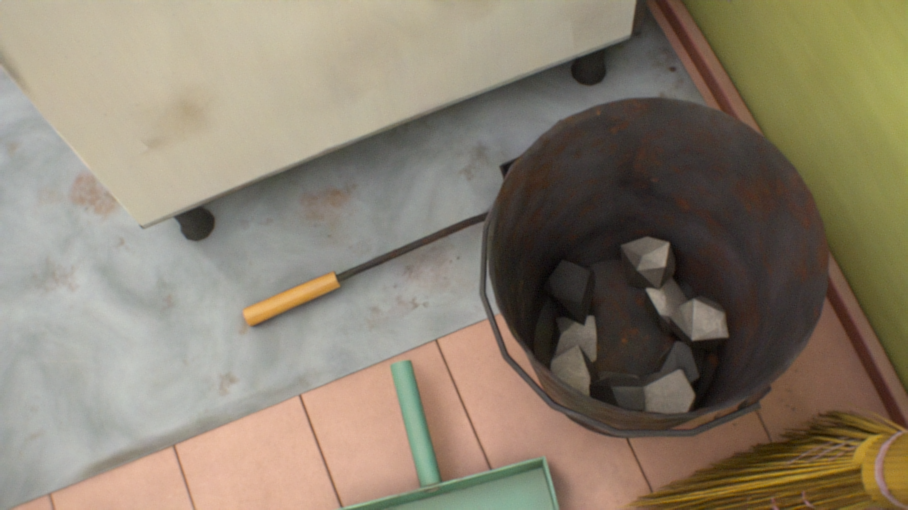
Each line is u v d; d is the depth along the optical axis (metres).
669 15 1.204
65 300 1.141
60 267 1.157
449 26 0.934
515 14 0.958
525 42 1.011
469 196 1.152
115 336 1.121
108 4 0.723
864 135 0.896
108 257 1.157
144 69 0.810
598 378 1.010
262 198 1.170
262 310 1.097
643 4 1.030
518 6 0.947
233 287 1.133
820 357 1.060
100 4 0.719
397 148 1.180
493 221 0.816
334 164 1.179
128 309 1.132
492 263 0.806
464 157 1.170
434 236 1.096
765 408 1.046
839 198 0.998
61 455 1.075
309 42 0.871
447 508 1.029
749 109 1.133
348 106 0.991
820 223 0.797
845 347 1.062
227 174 1.014
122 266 1.151
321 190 1.168
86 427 1.085
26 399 1.101
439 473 1.002
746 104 1.135
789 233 0.852
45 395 1.101
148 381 1.100
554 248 1.019
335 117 1.000
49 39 0.728
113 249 1.160
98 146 0.879
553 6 0.970
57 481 1.065
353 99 0.983
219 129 0.936
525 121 1.182
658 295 1.042
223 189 1.037
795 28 0.943
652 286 1.037
